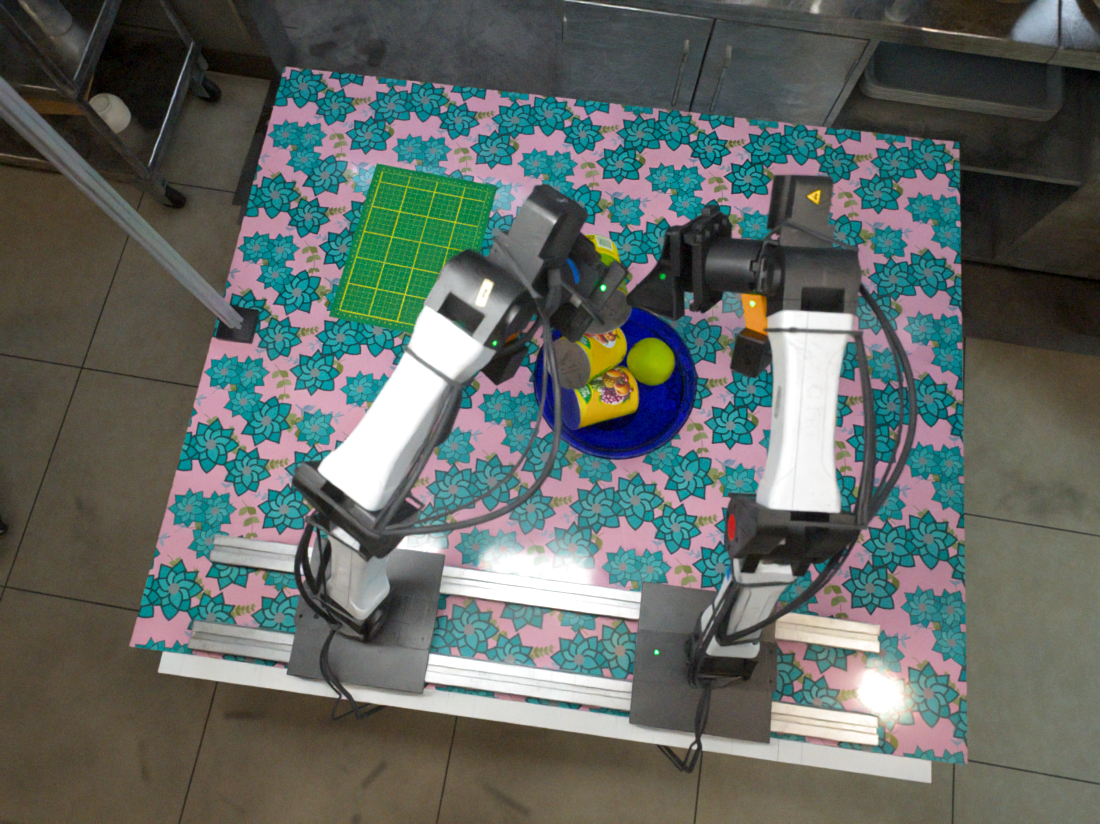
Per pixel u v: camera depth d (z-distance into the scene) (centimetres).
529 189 129.7
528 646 109.8
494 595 107.8
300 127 133.1
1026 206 183.7
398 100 134.5
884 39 132.9
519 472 116.7
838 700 107.8
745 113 157.3
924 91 162.9
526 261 67.0
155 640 110.1
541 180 130.2
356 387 120.3
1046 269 196.0
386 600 95.4
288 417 119.1
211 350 122.1
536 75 227.8
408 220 128.0
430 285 124.8
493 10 234.1
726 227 80.1
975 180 202.1
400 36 231.6
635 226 127.8
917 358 121.5
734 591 77.0
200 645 106.1
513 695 108.1
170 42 207.2
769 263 68.6
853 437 118.0
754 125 133.0
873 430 65.8
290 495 115.8
